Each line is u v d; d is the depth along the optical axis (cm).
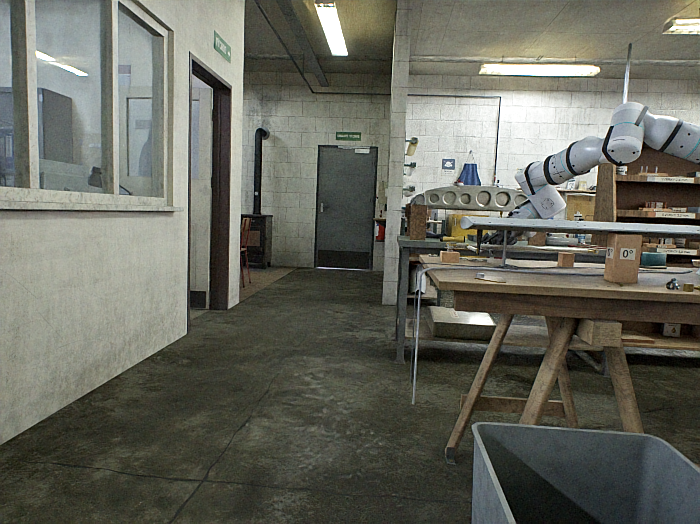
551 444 109.9
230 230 460.2
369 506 161.7
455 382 286.1
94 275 248.4
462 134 791.1
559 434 109.6
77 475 172.8
